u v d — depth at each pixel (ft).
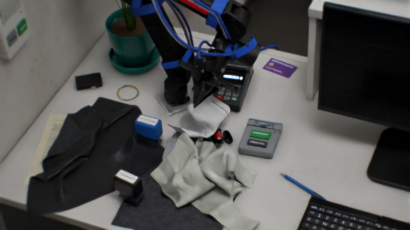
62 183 6.970
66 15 7.684
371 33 6.282
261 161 7.134
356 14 6.221
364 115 6.854
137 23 7.923
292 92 7.714
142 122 7.139
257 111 7.558
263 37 12.129
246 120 7.483
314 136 7.315
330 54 6.563
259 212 6.752
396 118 6.745
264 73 7.910
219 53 6.854
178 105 7.607
